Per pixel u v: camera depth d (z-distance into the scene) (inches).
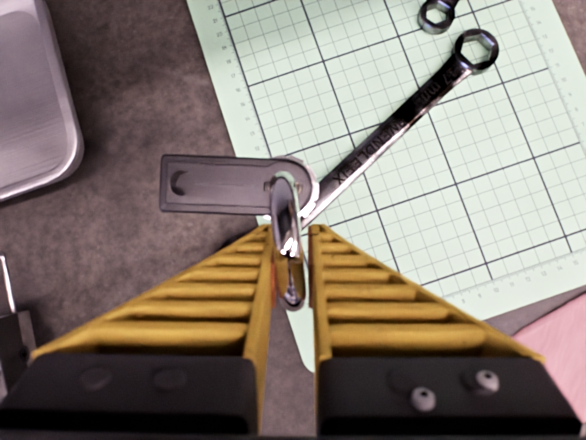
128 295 10.98
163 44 11.70
